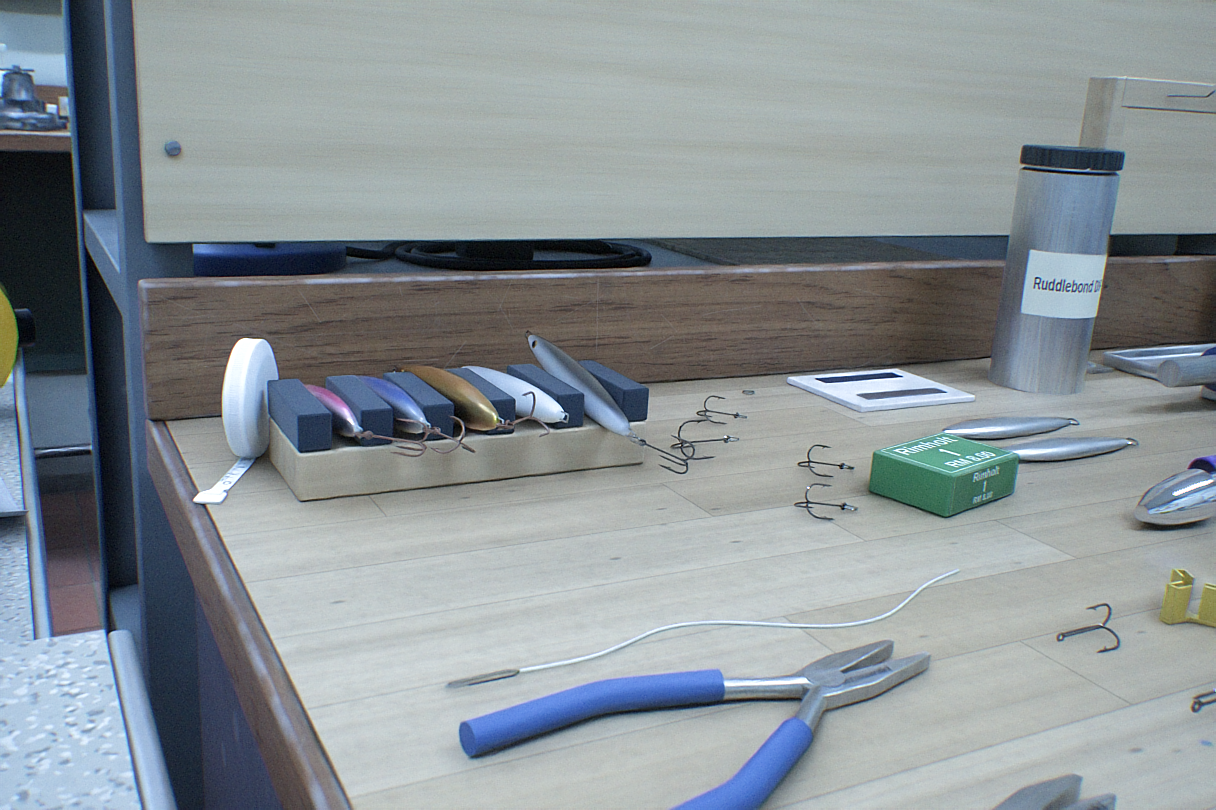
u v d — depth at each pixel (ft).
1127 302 2.885
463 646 1.178
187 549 1.522
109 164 3.187
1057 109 2.862
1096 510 1.700
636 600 1.308
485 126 2.185
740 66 2.409
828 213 2.618
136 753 0.965
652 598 1.316
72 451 8.260
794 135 2.518
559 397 1.686
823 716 1.083
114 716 1.015
